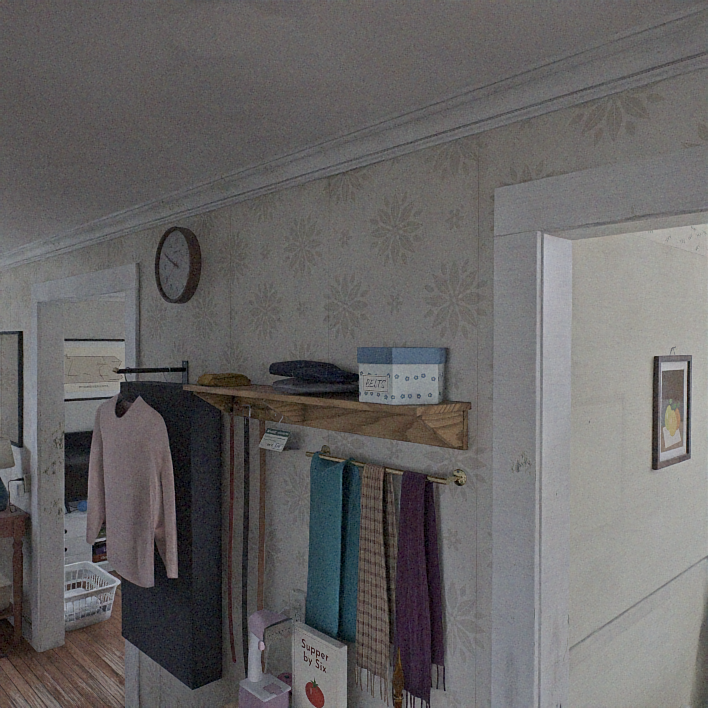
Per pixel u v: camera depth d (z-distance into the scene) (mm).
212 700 2353
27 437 3926
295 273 1980
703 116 1130
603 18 1118
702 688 2563
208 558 2225
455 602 1535
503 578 1415
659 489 2229
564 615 1438
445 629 1557
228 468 2266
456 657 1533
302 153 1860
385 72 1343
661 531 2246
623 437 2019
